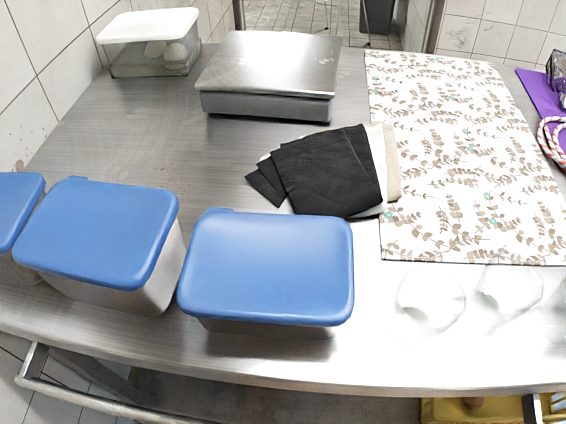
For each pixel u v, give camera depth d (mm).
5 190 400
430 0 1881
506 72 748
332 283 347
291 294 340
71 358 617
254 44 680
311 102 582
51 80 625
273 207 503
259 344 380
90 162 571
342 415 897
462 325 385
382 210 476
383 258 442
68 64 668
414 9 2283
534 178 525
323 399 927
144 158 573
